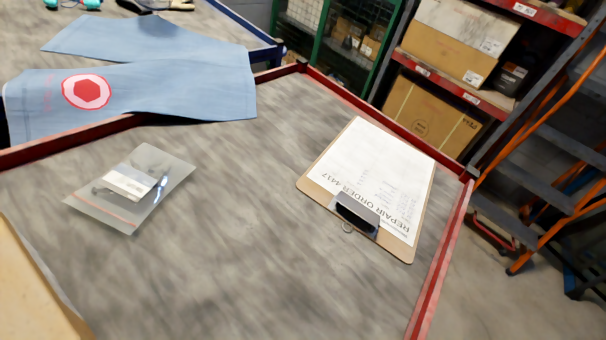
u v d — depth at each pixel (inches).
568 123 69.54
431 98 70.33
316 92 27.23
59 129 17.19
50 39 21.78
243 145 18.98
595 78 63.11
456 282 60.23
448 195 21.11
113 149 15.83
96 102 18.49
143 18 26.37
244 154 18.38
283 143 20.27
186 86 21.24
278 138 20.53
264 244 14.12
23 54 19.65
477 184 66.76
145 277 11.58
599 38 60.09
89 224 12.52
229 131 19.63
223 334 10.87
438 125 71.89
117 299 10.78
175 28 27.67
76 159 14.73
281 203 16.29
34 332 6.87
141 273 11.65
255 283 12.60
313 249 14.67
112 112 18.88
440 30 61.90
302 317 12.09
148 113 17.95
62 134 14.69
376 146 22.95
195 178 15.92
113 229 12.64
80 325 8.39
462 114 66.83
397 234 16.73
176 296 11.38
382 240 16.15
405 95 74.72
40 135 16.65
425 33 64.23
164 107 18.16
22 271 7.70
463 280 61.11
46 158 14.40
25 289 7.44
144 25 26.23
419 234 17.27
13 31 21.26
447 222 19.03
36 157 14.18
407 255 15.85
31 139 16.40
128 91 19.67
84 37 23.06
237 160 17.82
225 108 20.92
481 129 70.91
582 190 73.10
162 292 11.35
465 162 90.74
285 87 26.29
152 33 26.27
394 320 13.07
